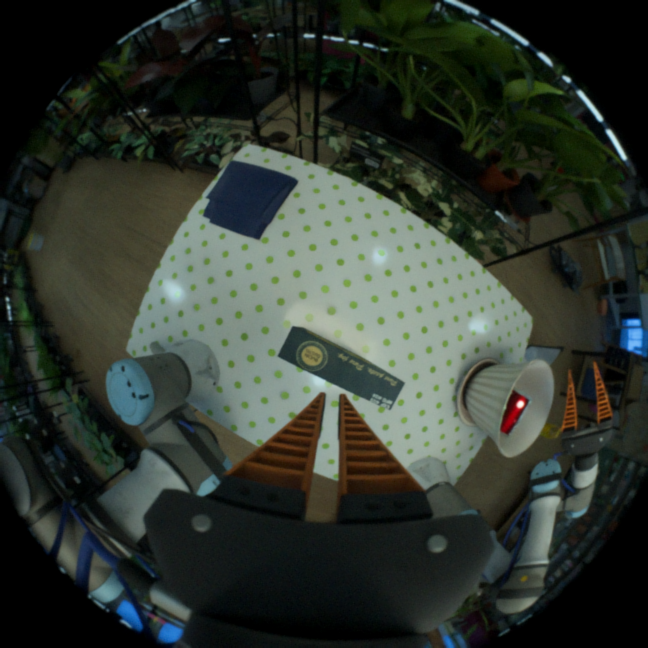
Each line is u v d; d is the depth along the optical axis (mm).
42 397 1024
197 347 366
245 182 387
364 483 74
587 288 1387
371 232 414
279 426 407
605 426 107
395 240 417
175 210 1158
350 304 413
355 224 413
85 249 1098
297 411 409
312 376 410
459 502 266
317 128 564
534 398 304
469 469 1278
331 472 413
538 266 1308
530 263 1301
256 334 404
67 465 456
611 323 1471
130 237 1137
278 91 559
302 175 407
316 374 220
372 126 525
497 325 431
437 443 425
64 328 1084
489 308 430
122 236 1131
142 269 1149
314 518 1218
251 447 1196
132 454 1015
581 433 154
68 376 968
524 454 1320
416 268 419
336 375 221
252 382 404
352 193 412
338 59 834
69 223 1059
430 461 403
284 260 406
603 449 886
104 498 92
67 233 1062
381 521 53
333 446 413
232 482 64
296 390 409
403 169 750
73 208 1056
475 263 427
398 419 419
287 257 406
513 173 441
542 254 1314
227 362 402
